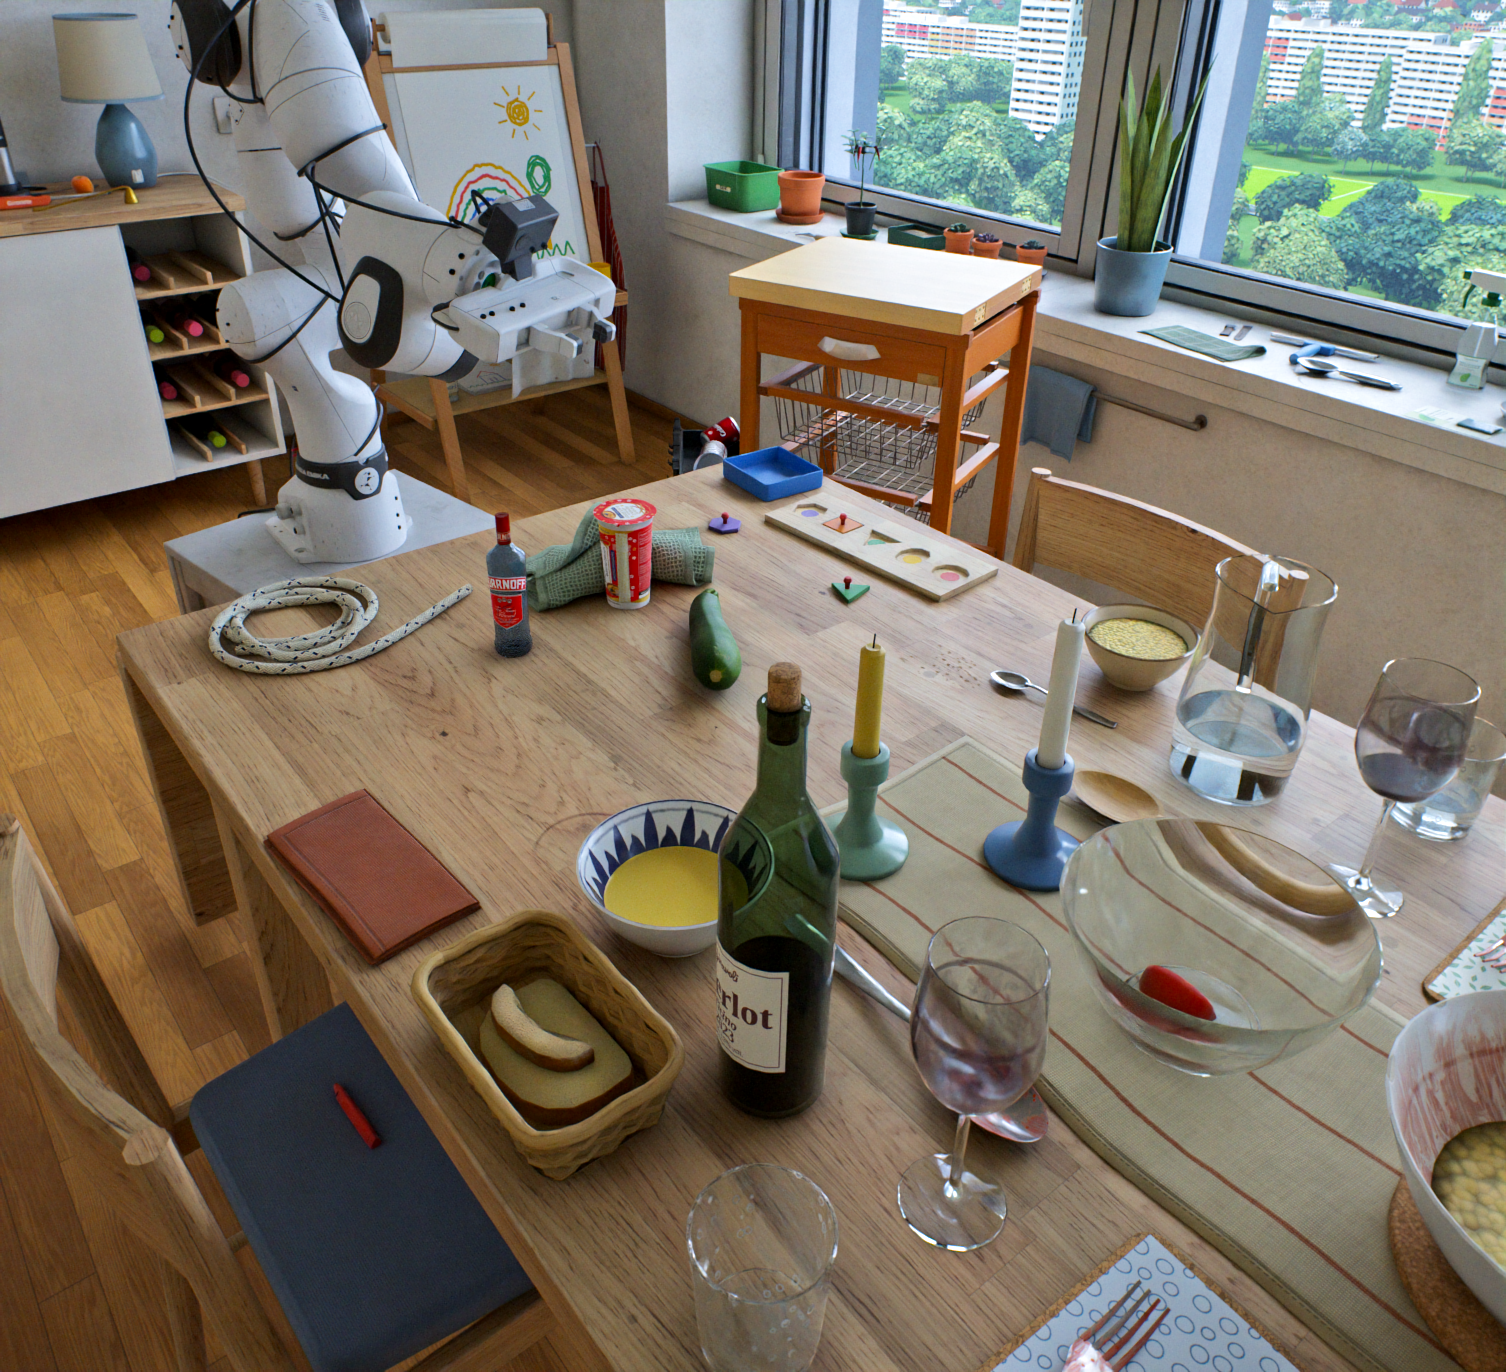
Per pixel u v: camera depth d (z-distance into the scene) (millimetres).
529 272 1254
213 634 1300
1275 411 2371
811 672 1283
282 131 1302
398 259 1275
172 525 3323
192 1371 1339
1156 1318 686
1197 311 2772
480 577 1455
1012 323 2368
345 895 961
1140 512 1555
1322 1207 752
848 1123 800
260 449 3356
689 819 985
